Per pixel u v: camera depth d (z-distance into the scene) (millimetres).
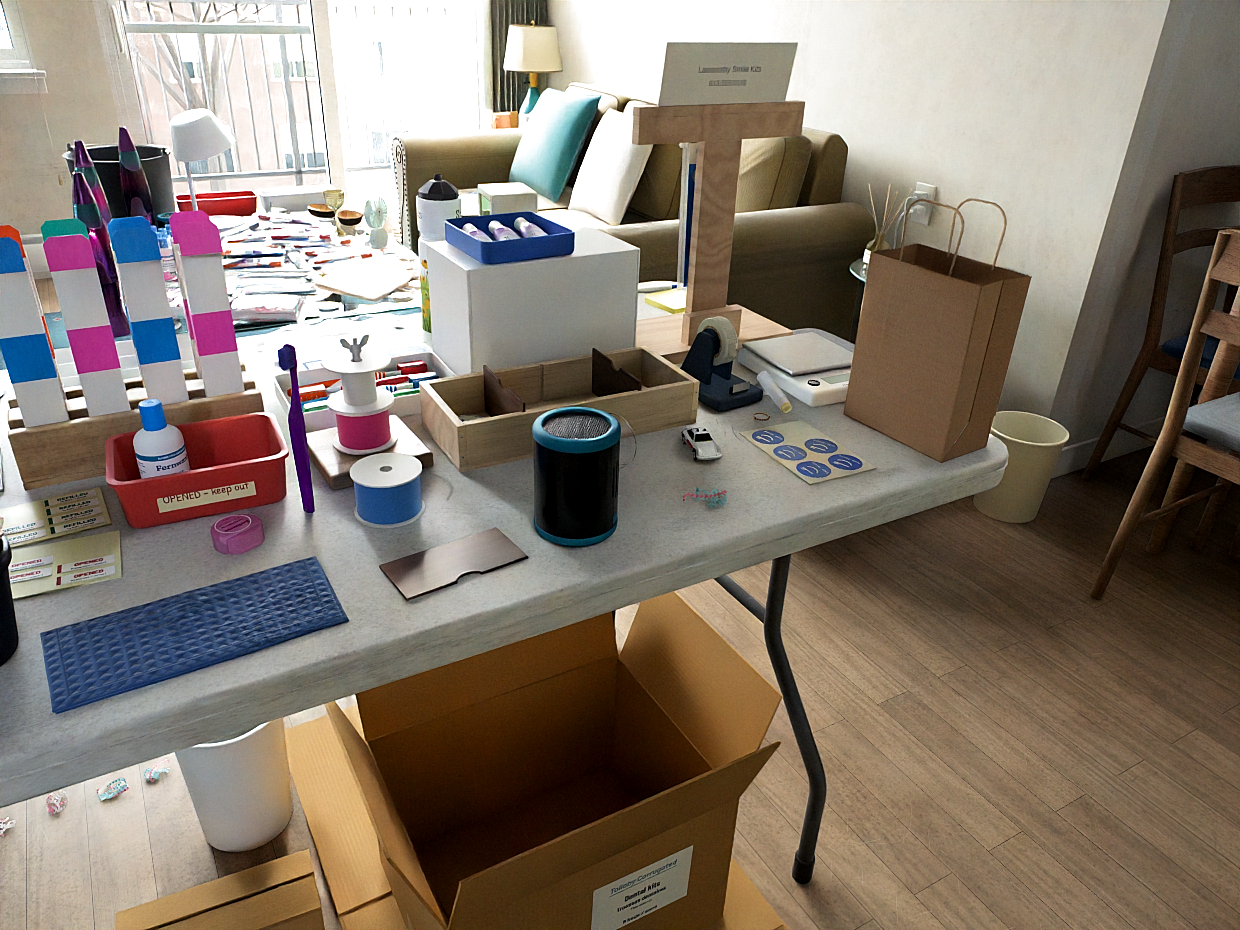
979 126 2445
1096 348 2417
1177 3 1984
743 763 1064
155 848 1396
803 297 2772
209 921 1191
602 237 1181
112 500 886
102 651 686
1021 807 1524
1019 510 2327
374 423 933
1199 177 2240
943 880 1393
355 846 1400
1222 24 2093
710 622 1939
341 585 776
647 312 1448
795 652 1860
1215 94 2195
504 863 916
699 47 1089
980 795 1544
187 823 1439
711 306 1276
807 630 1926
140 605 741
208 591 757
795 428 1079
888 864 1415
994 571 2147
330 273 2526
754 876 1388
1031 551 2231
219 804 1335
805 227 2631
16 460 881
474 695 1324
